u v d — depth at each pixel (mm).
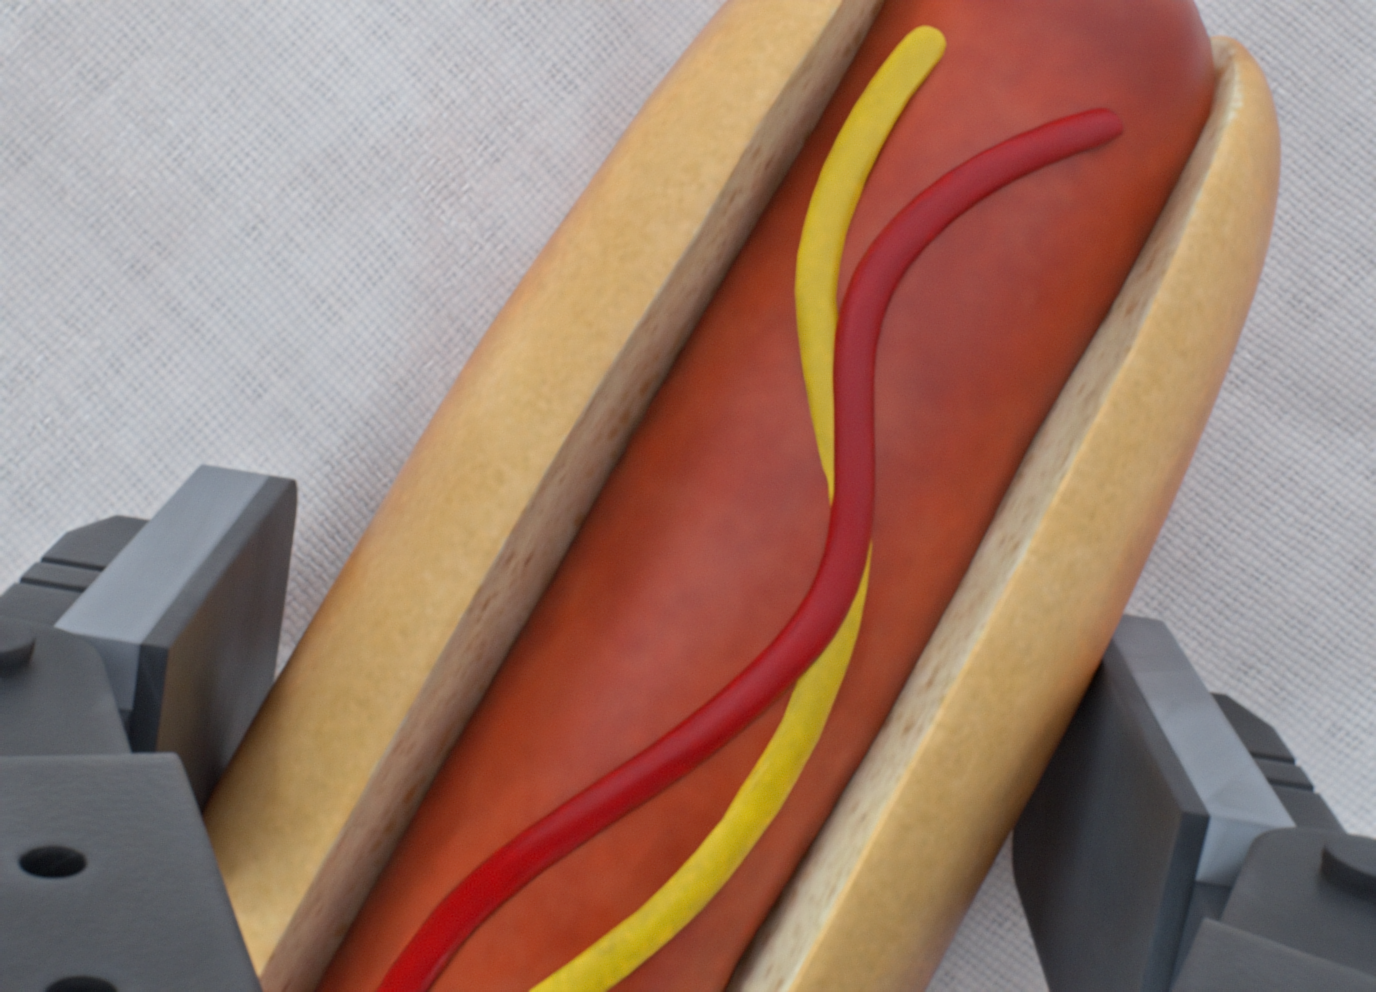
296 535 153
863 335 124
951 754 123
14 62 157
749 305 130
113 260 155
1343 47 161
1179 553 155
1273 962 82
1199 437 134
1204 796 113
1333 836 104
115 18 158
